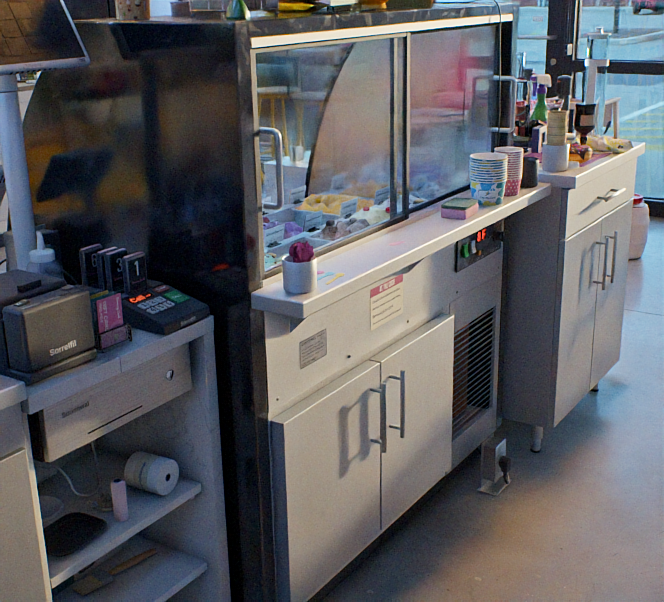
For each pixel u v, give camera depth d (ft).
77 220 6.472
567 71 19.633
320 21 5.978
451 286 8.234
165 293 5.920
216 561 6.446
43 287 5.095
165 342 5.599
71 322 5.056
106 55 5.891
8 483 4.849
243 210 5.650
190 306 5.831
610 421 10.571
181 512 6.499
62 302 4.983
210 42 5.423
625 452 9.876
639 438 10.169
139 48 5.727
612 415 10.715
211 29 5.393
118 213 6.234
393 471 7.632
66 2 18.982
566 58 19.568
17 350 4.874
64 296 5.009
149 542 6.729
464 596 7.622
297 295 5.751
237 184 5.614
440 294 8.077
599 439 10.165
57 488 6.261
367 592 7.697
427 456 8.131
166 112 5.756
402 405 7.303
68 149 6.320
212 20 5.491
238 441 6.232
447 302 8.219
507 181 8.209
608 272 10.283
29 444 5.004
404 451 7.740
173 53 5.595
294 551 6.555
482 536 8.438
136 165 6.020
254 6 5.968
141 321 5.663
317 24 5.957
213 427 6.132
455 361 9.211
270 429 6.272
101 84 5.985
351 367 7.030
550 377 9.445
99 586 6.226
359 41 6.437
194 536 6.497
